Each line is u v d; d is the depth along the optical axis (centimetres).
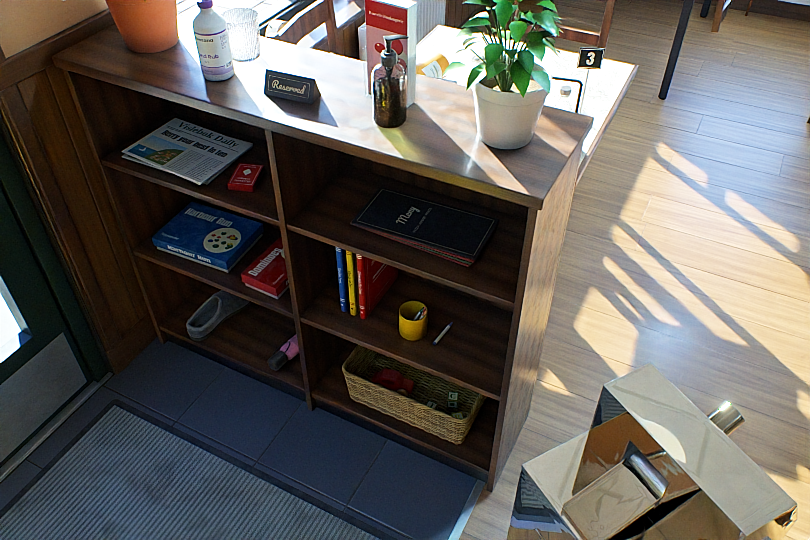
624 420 132.6
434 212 166.3
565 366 228.9
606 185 301.7
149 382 225.1
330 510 192.2
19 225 182.3
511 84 131.2
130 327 227.7
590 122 144.5
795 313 245.8
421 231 161.2
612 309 247.6
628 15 429.6
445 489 196.8
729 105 350.1
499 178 130.1
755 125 336.2
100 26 178.7
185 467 201.8
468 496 195.2
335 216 168.6
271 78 151.8
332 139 140.7
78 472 200.9
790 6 419.4
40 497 195.3
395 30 139.0
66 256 193.5
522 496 150.1
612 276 260.0
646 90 361.8
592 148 189.5
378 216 165.3
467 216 165.1
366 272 177.9
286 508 192.3
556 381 224.4
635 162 314.2
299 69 162.0
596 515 134.5
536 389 222.1
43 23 166.8
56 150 180.8
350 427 212.1
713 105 350.2
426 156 135.5
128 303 223.3
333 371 216.6
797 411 215.6
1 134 167.8
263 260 198.0
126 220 202.5
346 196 174.4
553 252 160.0
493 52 120.5
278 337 227.0
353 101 151.1
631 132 332.5
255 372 222.5
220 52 153.5
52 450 206.9
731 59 386.1
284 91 151.6
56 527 188.9
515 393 176.3
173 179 180.1
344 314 188.9
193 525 188.9
